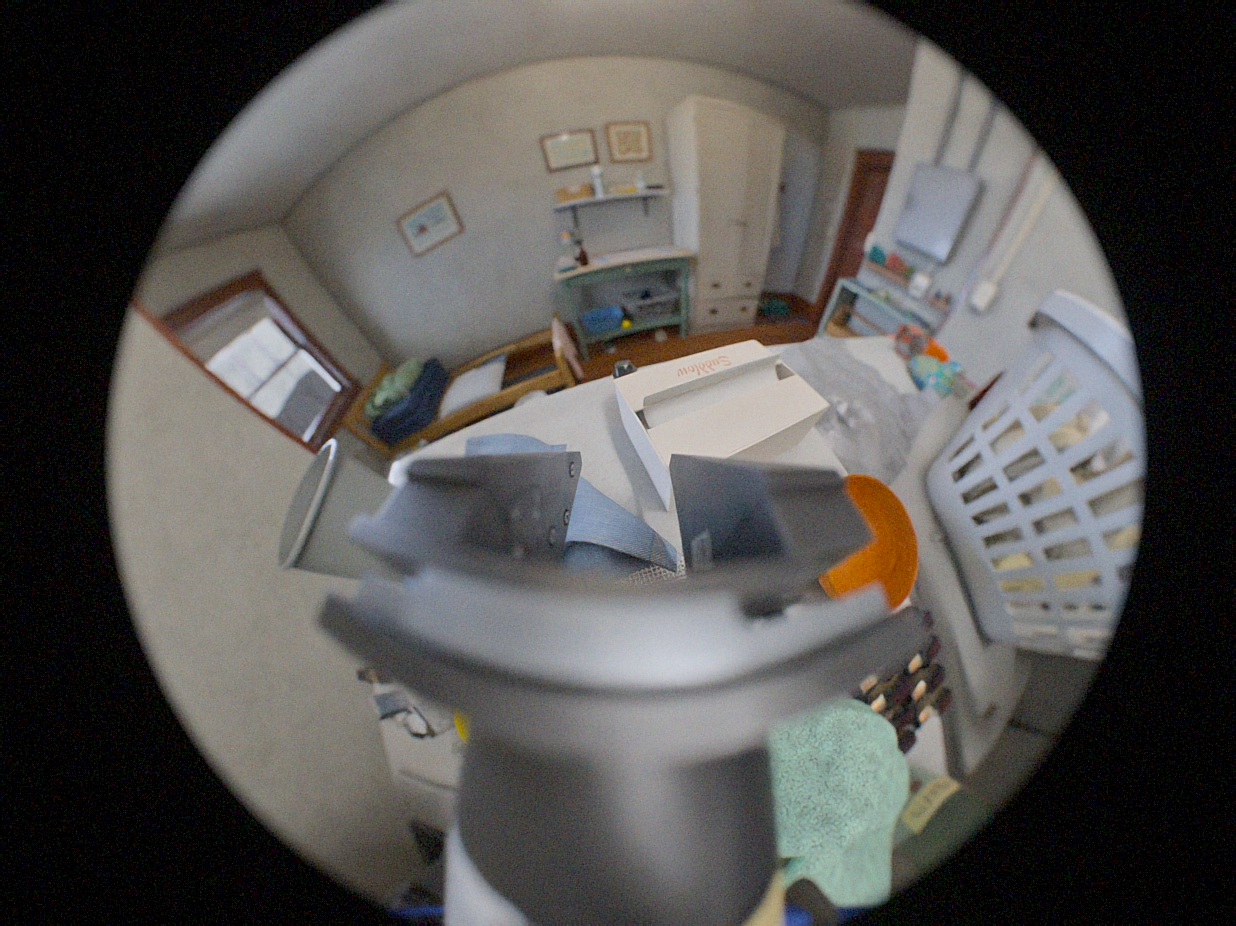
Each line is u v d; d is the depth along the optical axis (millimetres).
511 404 1603
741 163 666
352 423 1058
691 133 524
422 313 1370
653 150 777
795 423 150
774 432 148
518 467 52
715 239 1220
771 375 196
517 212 1024
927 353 228
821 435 229
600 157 794
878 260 513
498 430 288
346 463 124
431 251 991
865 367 257
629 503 210
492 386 1464
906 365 265
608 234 1380
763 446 159
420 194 587
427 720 76
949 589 78
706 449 149
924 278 332
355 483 128
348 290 803
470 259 1199
